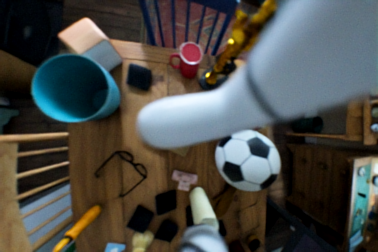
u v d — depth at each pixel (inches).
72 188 12.72
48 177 33.87
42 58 32.17
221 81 16.90
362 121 31.86
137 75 13.71
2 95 29.45
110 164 13.80
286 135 59.90
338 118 49.54
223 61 11.43
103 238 13.58
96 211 12.51
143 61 14.65
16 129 31.43
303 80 2.15
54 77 9.53
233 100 4.55
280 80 2.56
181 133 4.67
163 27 42.53
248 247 18.05
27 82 28.18
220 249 4.32
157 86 15.16
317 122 54.17
